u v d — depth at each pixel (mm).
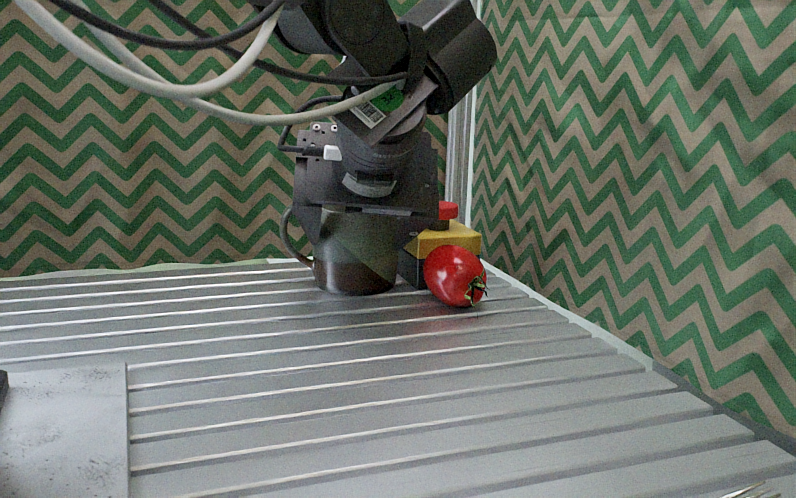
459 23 537
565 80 661
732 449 445
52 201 730
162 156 758
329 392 502
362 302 684
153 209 766
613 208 613
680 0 523
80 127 721
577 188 656
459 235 725
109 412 447
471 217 870
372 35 475
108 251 755
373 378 526
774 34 443
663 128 548
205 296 687
